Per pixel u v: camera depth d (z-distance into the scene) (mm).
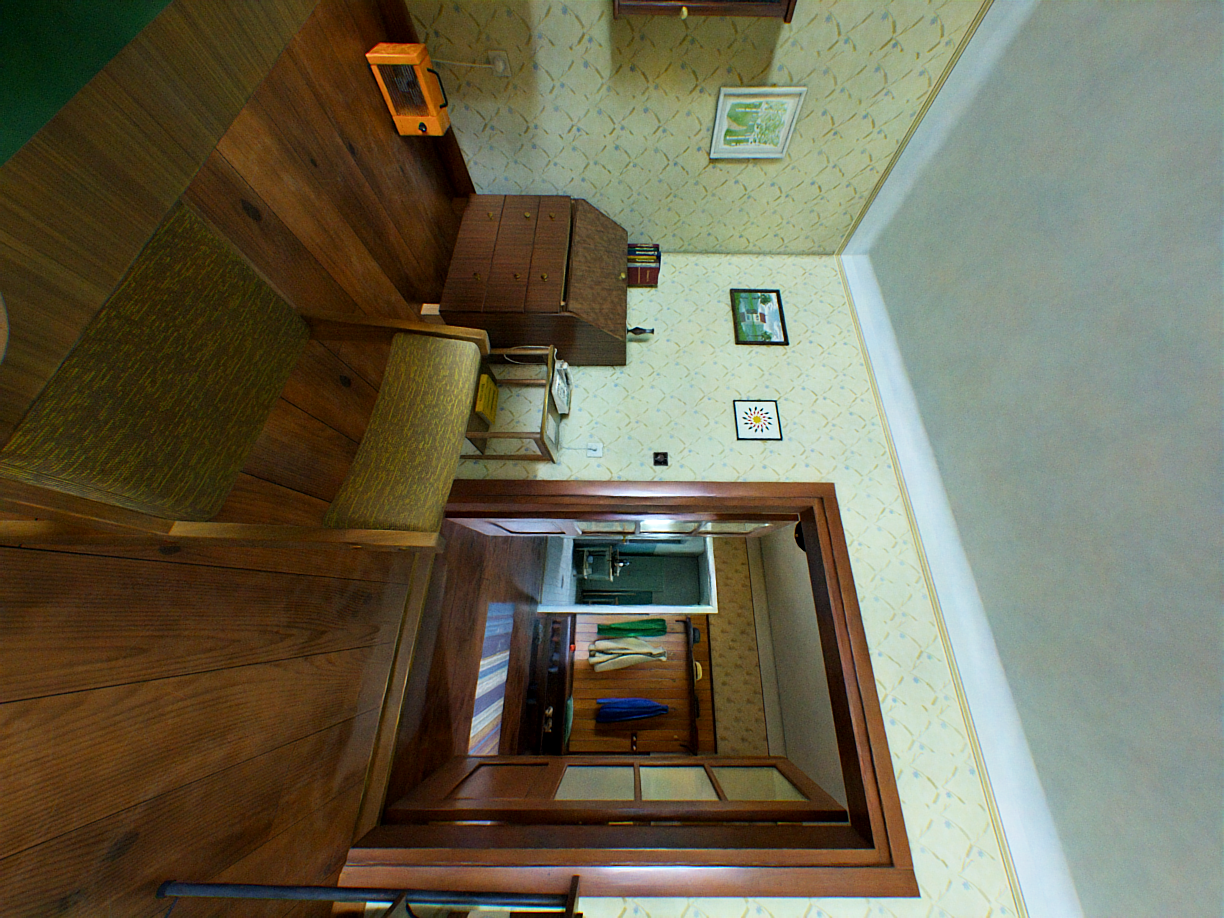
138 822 817
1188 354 1097
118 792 784
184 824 902
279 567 1140
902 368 2250
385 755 1646
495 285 1928
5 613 640
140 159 254
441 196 2084
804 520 2062
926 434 2066
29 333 208
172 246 507
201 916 940
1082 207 1359
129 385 463
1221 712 1030
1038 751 1488
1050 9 1469
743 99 1847
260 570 1082
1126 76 1240
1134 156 1219
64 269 220
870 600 1795
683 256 2656
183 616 896
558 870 1408
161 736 856
